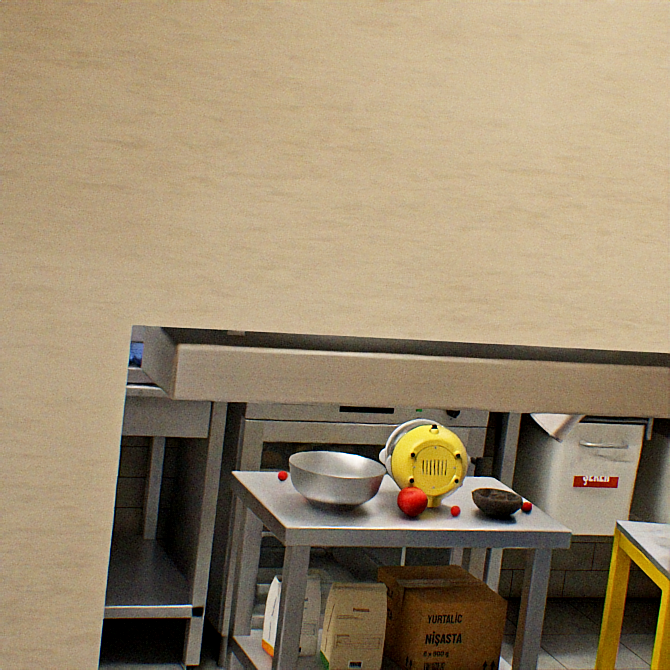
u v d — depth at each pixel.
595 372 1.948
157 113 1.735
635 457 5.350
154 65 1.725
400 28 1.801
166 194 1.755
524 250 1.900
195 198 1.766
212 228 1.778
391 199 1.836
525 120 1.869
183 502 5.464
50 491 1.778
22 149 1.699
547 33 1.856
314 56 1.777
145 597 4.970
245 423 4.907
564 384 1.938
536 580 3.661
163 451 5.469
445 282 1.876
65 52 1.694
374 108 1.809
